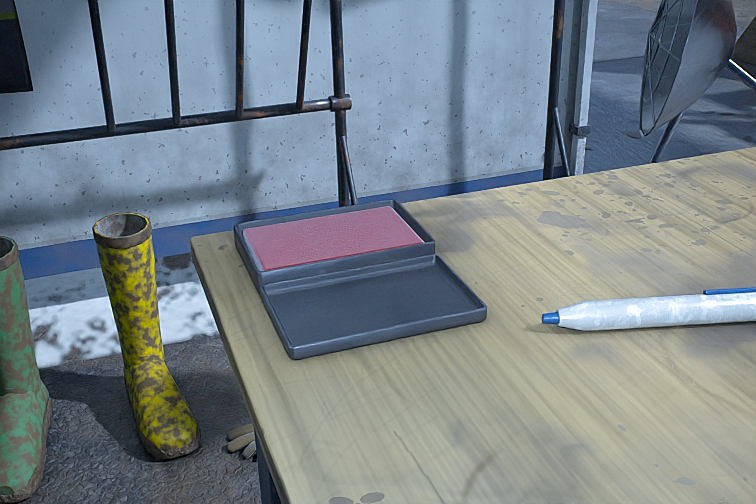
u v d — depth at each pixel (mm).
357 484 363
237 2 1758
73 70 1971
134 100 2045
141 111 2061
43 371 1990
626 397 413
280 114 2031
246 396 433
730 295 466
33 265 2126
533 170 2494
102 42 1732
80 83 1988
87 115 2023
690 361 439
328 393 421
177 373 1971
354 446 385
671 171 668
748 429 390
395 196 2378
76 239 2137
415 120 2306
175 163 2141
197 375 1963
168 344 2081
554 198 626
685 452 377
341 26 1994
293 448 385
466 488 360
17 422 1668
